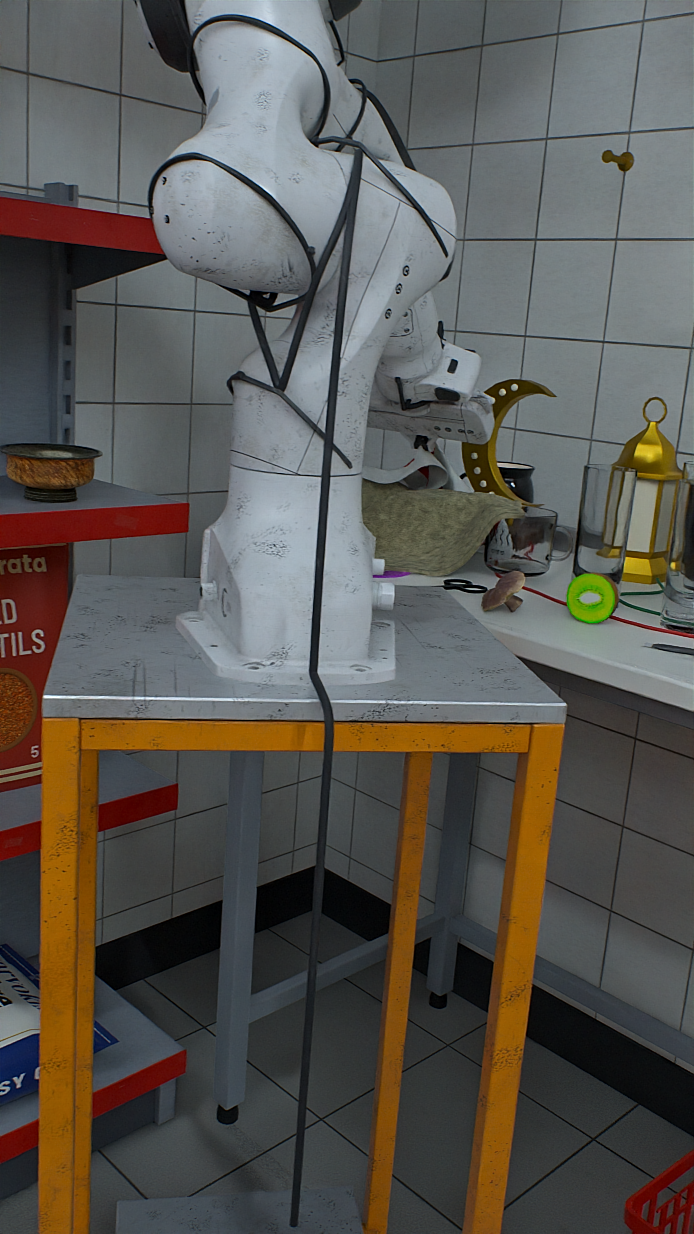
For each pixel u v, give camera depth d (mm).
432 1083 1854
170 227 817
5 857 1418
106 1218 1528
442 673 879
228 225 805
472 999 2080
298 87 862
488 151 1841
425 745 818
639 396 1697
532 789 841
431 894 2138
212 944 2186
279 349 886
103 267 1569
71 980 817
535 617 1234
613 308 1711
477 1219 933
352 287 877
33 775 1544
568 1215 1595
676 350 1645
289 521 880
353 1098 1803
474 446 1662
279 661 839
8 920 1824
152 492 1863
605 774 1822
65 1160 853
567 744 1869
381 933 2237
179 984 2075
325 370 870
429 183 903
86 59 1616
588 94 1698
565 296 1769
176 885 2099
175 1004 2014
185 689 795
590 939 1883
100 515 1402
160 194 819
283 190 815
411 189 880
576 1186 1651
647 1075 1821
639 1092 1836
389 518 1475
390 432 2072
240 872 1613
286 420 875
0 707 1485
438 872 2010
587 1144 1740
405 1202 1596
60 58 1589
